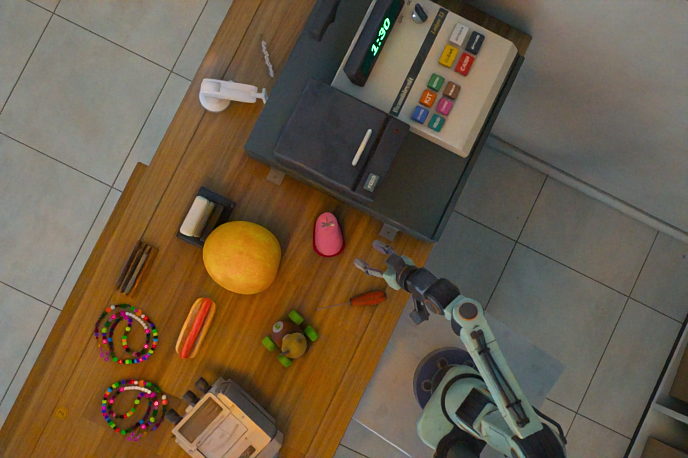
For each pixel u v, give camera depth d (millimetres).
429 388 1496
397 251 1396
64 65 2287
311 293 1382
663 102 1448
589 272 2354
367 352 1383
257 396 1366
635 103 1517
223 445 1230
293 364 1373
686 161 1698
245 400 1307
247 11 1402
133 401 1352
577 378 2334
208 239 1278
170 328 1363
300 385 1372
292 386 1371
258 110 1393
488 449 1551
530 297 2339
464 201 2342
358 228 1393
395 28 1266
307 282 1382
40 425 1340
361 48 1208
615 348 2347
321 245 1350
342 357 1379
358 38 1215
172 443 1353
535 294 2340
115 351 1355
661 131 1595
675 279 2370
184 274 1369
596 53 1379
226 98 1326
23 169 2263
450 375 1373
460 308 1039
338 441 1371
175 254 1370
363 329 1384
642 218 2319
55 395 1344
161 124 2296
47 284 2250
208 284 1371
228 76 1393
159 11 2314
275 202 1386
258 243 1255
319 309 1367
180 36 2313
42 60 2284
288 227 1386
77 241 2262
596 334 2346
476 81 1270
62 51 2289
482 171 2350
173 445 1352
